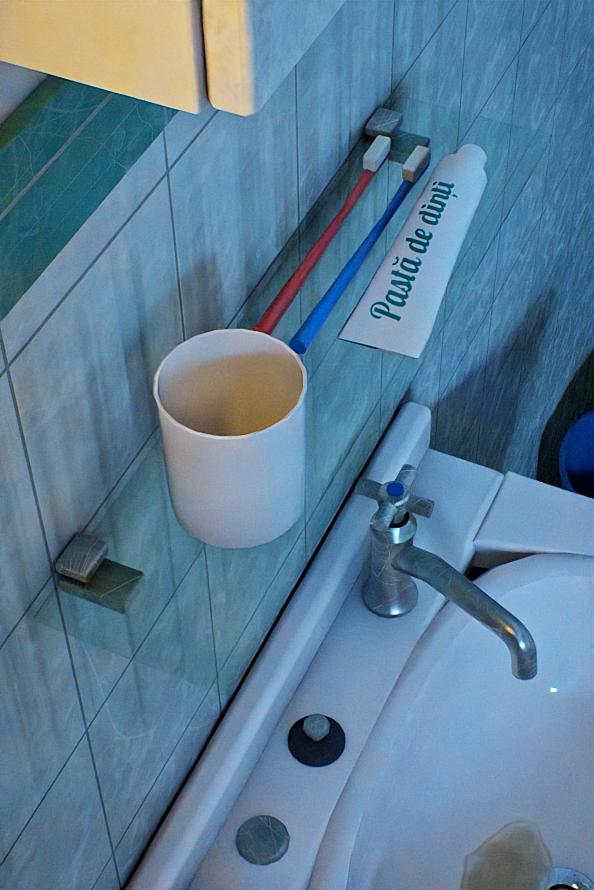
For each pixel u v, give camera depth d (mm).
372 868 1211
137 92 530
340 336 914
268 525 797
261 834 1132
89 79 535
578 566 1297
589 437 2153
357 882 1165
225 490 769
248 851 1124
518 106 1426
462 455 1685
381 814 1206
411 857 1274
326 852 1129
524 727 1361
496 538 1318
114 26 514
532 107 1479
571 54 1566
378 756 1181
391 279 931
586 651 1349
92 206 712
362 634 1254
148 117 737
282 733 1194
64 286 715
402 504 1175
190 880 1103
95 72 532
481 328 1575
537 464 2195
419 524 1329
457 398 1572
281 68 526
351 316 925
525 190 1565
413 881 1266
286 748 1186
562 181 1726
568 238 1870
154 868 1065
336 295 928
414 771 1267
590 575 1294
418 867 1274
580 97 1674
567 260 1910
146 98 530
